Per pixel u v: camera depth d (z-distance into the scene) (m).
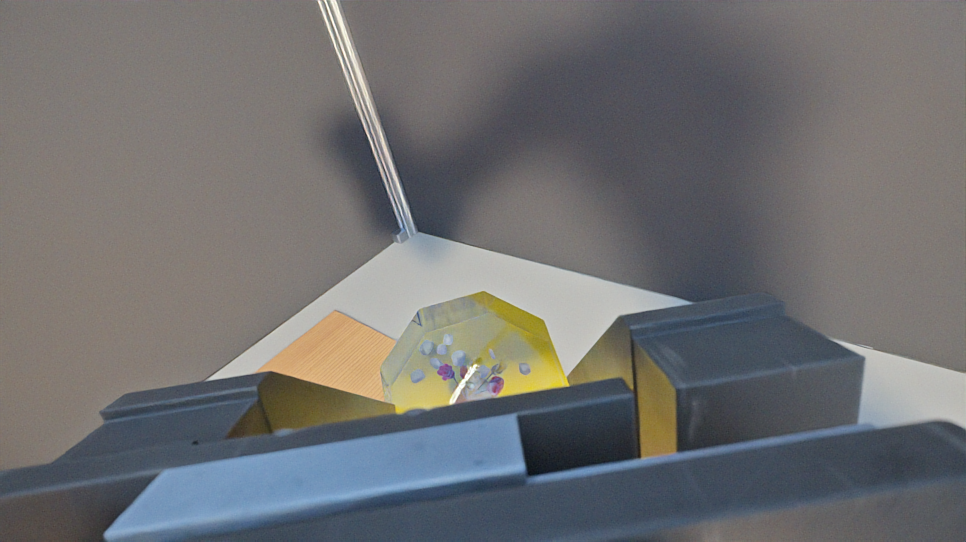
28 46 0.321
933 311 0.307
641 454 0.071
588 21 0.336
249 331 0.507
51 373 0.373
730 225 0.361
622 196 0.409
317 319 0.532
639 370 0.065
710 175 0.347
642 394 0.066
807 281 0.349
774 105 0.294
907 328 0.324
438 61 0.450
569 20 0.344
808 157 0.299
